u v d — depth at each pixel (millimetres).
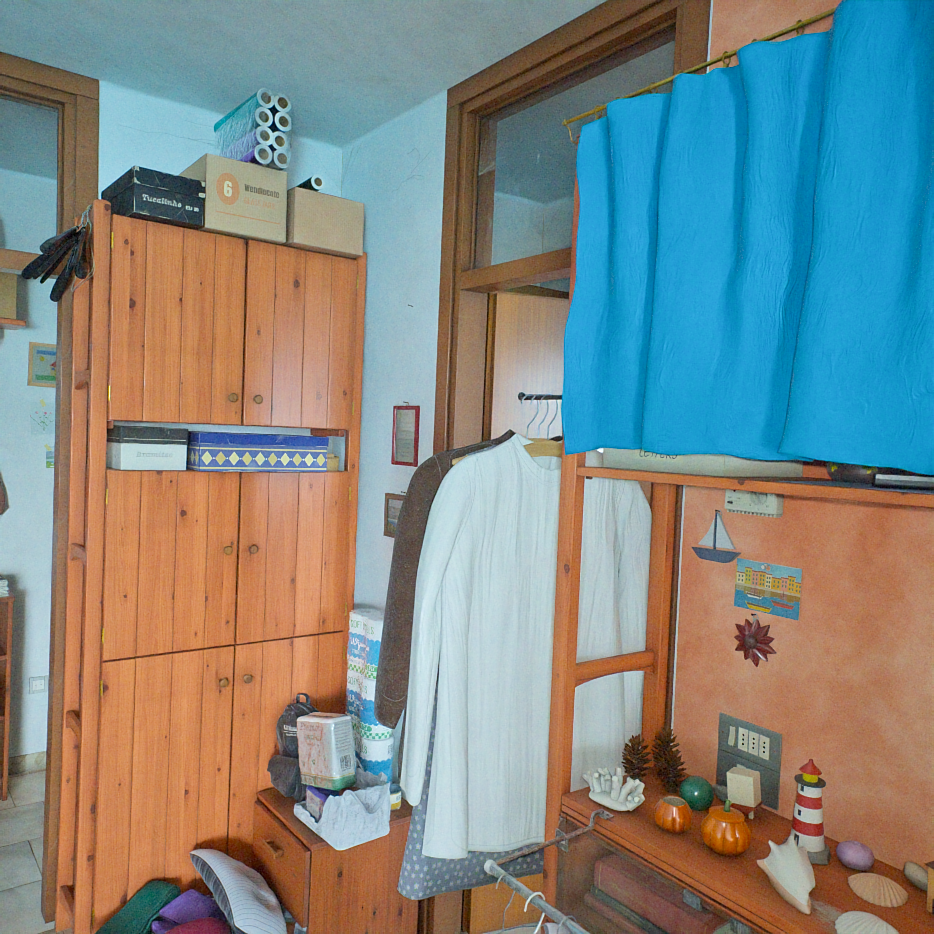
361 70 2462
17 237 3672
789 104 1194
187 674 2555
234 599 2632
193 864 2520
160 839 2537
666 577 1816
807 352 1122
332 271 2771
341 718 2450
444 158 2571
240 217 2530
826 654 1554
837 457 1099
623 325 1467
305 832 2445
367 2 2075
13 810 3437
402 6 2086
